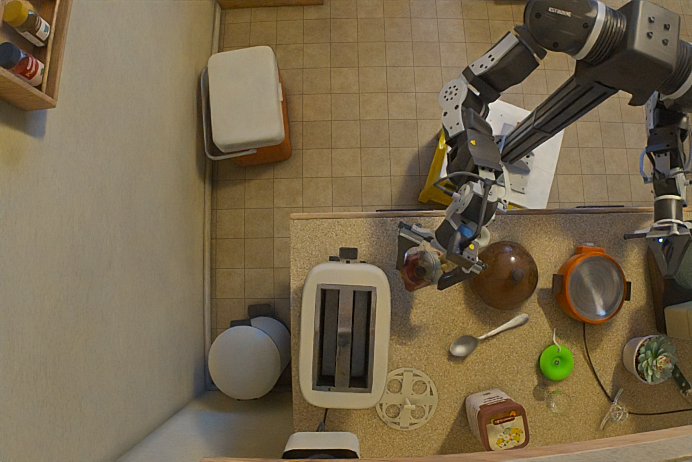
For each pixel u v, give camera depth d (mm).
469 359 918
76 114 877
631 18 617
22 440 661
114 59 1031
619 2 1950
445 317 928
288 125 1846
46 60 676
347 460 328
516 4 1939
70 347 836
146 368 1185
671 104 764
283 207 1822
